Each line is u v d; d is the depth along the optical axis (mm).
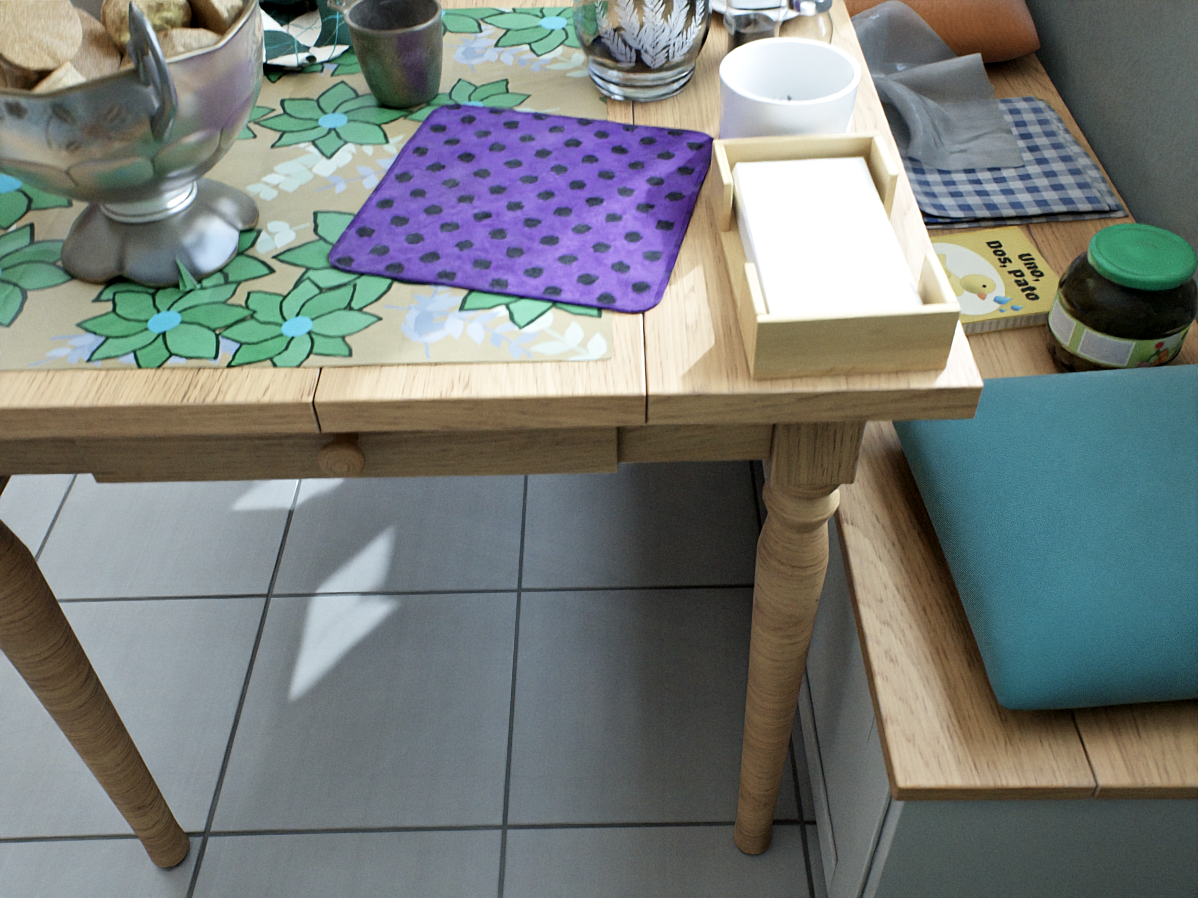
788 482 807
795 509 837
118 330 725
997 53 1514
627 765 1327
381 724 1375
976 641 835
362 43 880
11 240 798
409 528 1599
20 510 1642
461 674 1423
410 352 702
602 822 1278
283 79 962
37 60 653
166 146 667
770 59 861
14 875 1254
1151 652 792
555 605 1496
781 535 868
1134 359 1050
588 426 691
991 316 1148
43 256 783
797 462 793
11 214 823
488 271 758
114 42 694
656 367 689
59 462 799
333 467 739
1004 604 824
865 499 998
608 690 1401
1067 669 790
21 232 805
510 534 1586
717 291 742
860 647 954
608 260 764
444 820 1284
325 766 1336
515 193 826
